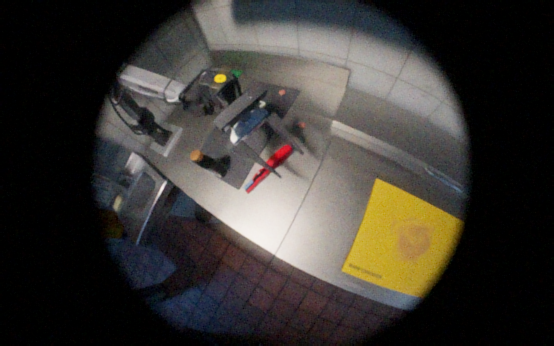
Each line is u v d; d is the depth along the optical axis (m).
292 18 0.399
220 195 0.476
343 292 0.991
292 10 0.370
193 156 0.371
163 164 0.558
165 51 0.496
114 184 0.520
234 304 1.052
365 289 0.325
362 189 0.423
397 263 0.323
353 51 0.418
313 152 0.484
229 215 0.450
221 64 0.753
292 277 1.094
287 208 0.436
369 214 0.384
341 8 0.302
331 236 0.392
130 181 0.573
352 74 0.505
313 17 0.368
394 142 0.425
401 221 0.361
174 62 0.569
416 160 0.404
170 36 0.471
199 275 1.171
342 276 0.350
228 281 1.132
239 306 1.042
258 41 0.550
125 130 0.501
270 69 0.660
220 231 1.298
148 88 0.268
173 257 1.252
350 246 0.375
